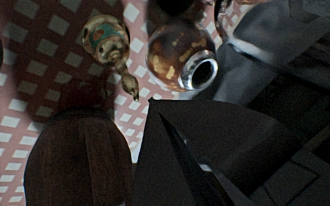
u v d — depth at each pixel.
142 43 0.239
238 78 0.605
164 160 0.059
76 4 0.183
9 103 0.212
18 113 0.224
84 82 0.237
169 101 0.088
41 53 0.196
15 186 0.293
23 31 0.178
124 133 0.329
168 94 0.317
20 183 0.294
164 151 0.062
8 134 0.235
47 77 0.213
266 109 1.880
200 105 0.067
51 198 0.156
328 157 1.113
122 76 0.141
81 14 0.190
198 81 0.237
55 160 0.179
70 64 0.215
